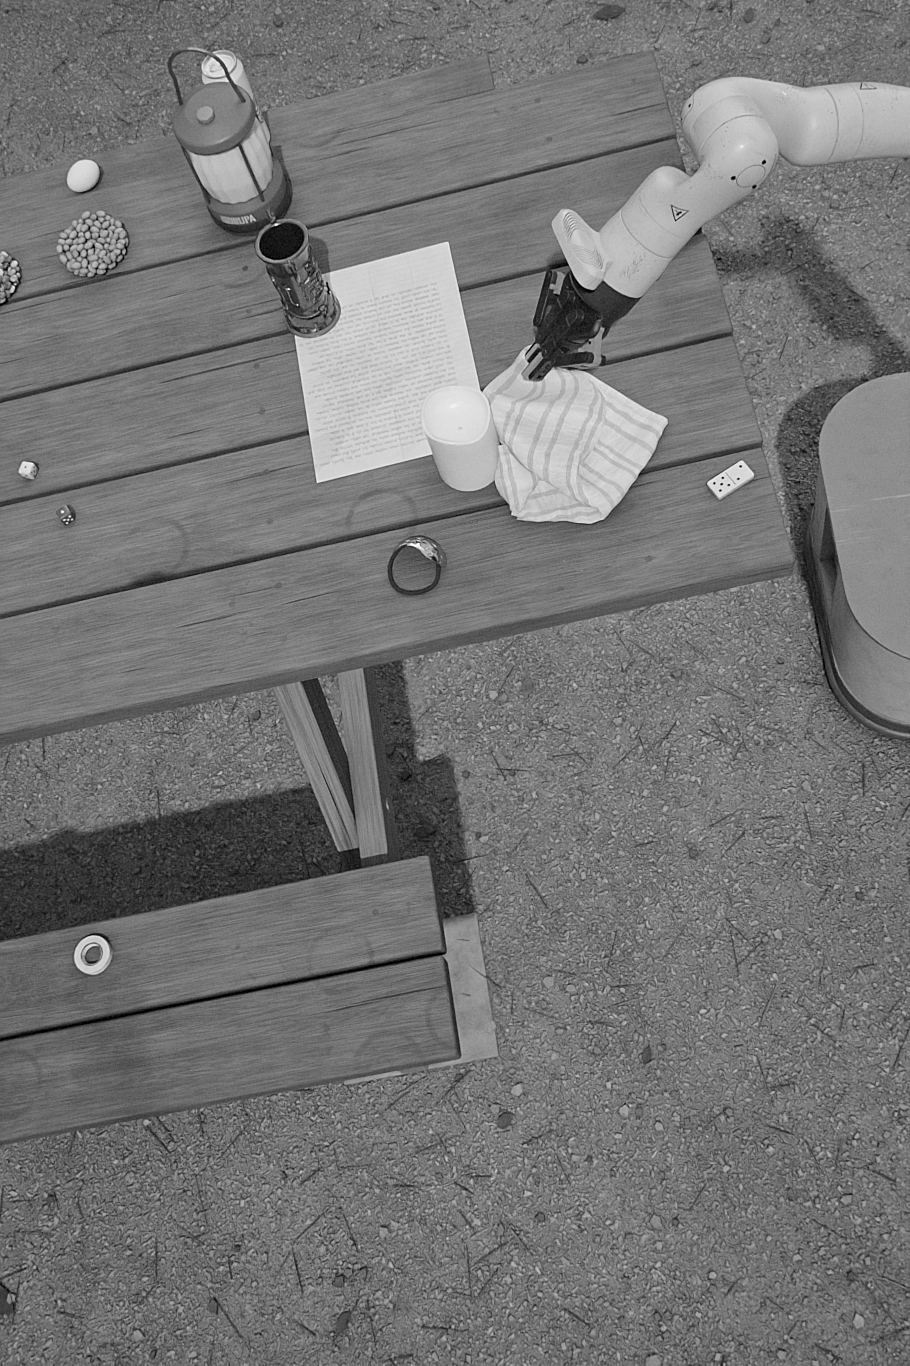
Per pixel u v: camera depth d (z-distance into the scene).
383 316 1.729
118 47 3.071
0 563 1.686
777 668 2.259
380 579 1.588
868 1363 1.862
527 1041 2.100
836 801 2.159
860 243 2.546
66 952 1.811
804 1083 2.010
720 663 2.279
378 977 1.728
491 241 1.746
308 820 2.298
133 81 3.028
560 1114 2.048
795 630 2.279
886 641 1.926
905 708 2.076
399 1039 1.694
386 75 2.907
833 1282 1.906
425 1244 2.015
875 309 2.487
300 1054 1.708
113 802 2.371
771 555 1.516
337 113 2.294
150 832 2.338
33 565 1.677
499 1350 1.945
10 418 1.769
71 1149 2.156
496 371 1.670
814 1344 1.881
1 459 1.747
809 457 2.396
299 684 1.708
